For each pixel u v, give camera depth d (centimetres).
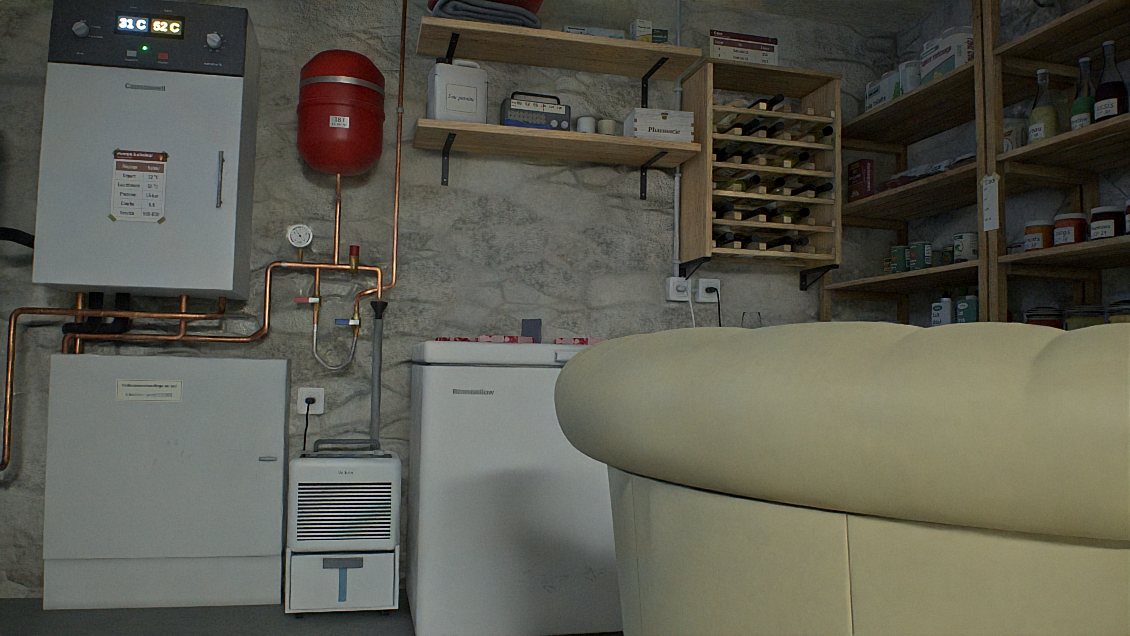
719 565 81.0
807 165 303.3
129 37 239.0
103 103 236.4
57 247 231.6
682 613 86.4
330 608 246.7
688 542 84.8
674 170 318.0
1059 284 259.1
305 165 285.1
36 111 264.9
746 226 298.3
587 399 94.4
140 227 237.3
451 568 224.1
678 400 78.7
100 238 234.6
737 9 328.1
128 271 236.0
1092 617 62.2
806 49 334.8
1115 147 216.4
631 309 311.0
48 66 233.2
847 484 66.8
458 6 274.6
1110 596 61.8
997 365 61.0
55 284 232.7
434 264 294.1
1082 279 241.1
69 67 234.6
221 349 275.5
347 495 249.2
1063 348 60.3
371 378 286.9
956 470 60.8
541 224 304.3
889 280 286.4
